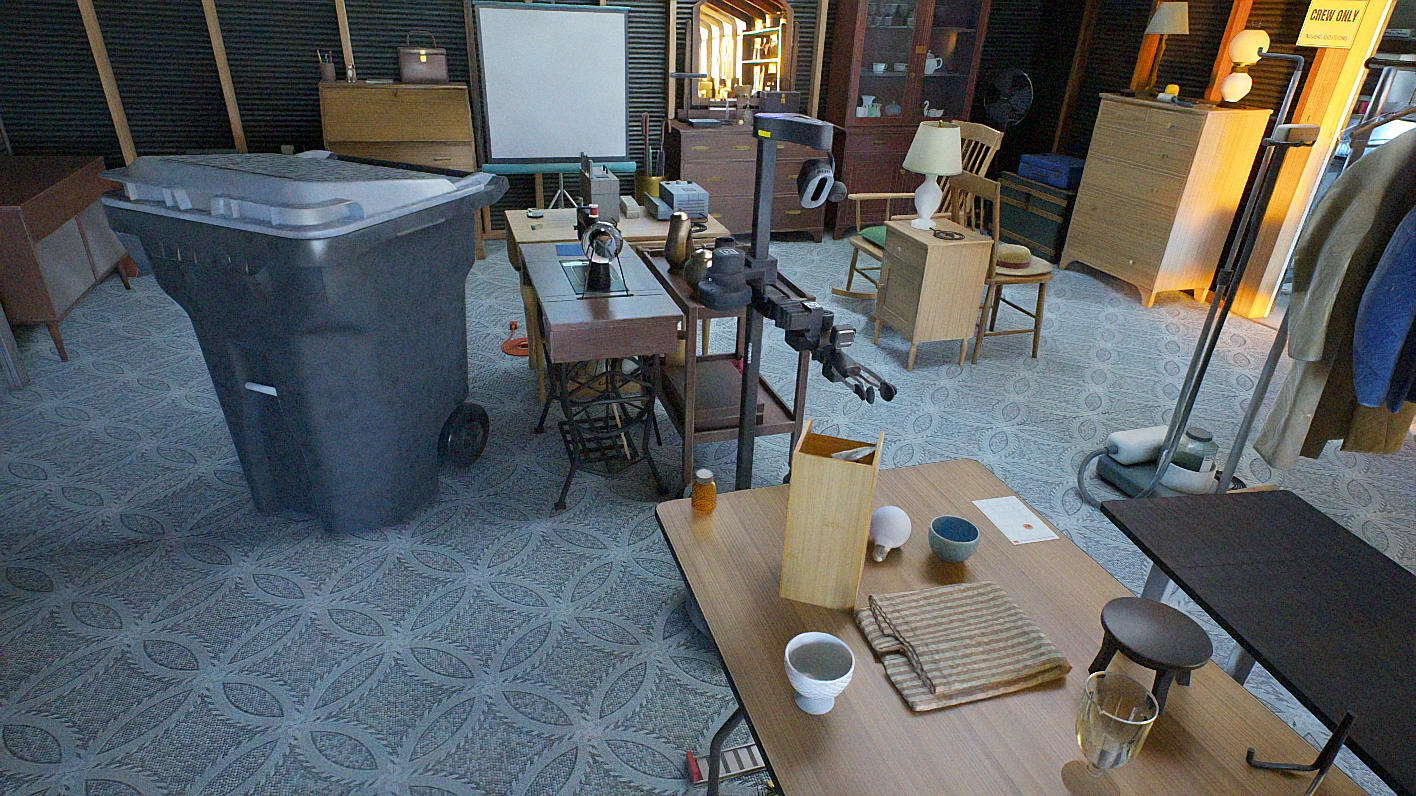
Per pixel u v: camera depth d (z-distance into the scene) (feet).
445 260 8.720
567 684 7.184
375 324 7.964
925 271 12.614
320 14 16.530
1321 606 5.097
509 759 6.481
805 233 20.849
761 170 6.527
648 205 12.157
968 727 3.884
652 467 9.690
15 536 8.752
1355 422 8.281
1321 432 8.137
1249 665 6.697
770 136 6.344
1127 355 14.418
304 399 8.046
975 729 3.875
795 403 9.634
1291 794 3.649
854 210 20.237
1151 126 16.206
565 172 17.734
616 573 8.550
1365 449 8.372
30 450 10.257
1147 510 5.966
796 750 3.724
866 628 4.399
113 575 8.253
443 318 8.926
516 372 12.813
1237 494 6.212
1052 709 4.006
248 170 7.488
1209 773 3.723
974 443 11.359
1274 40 15.646
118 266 14.994
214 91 16.571
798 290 9.336
